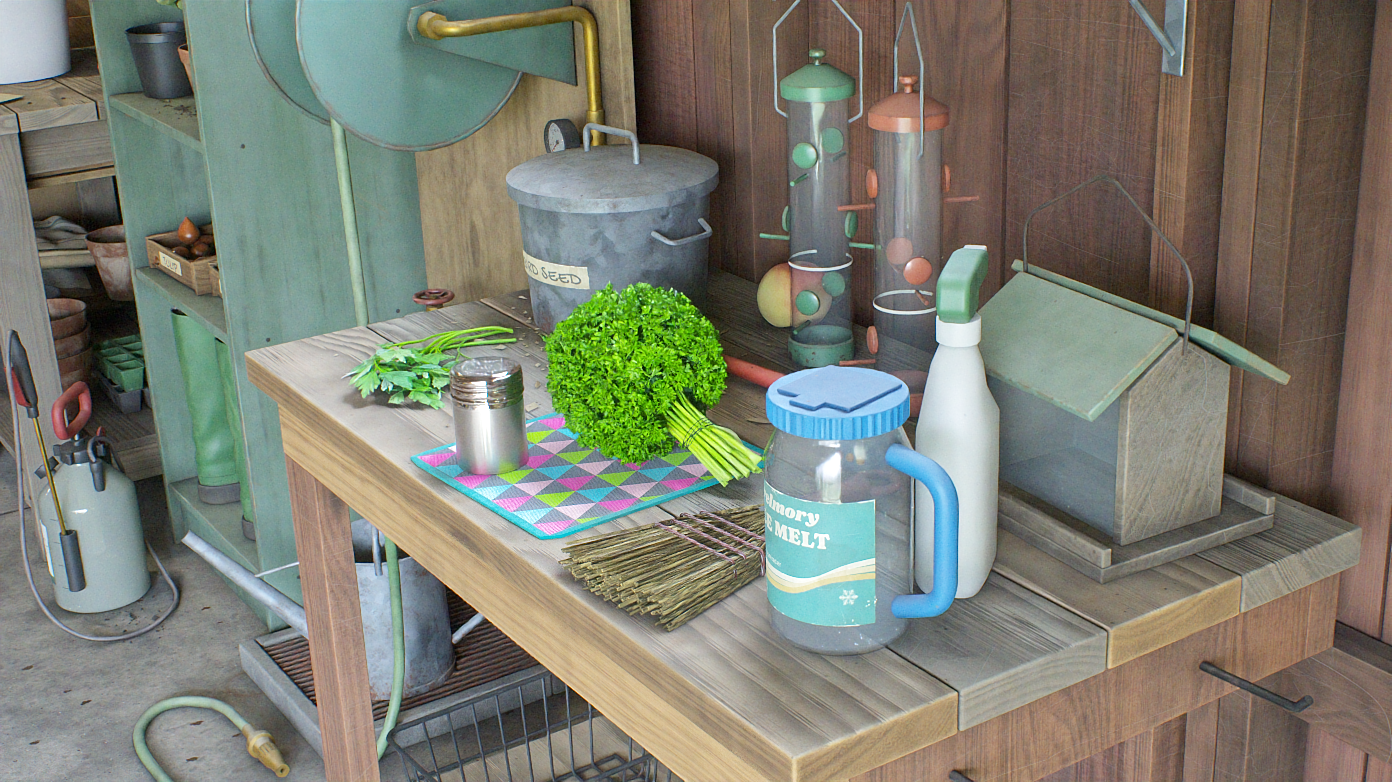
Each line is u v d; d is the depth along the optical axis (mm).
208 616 3232
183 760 2788
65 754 2817
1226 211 1584
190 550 3492
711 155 2428
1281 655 1554
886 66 2074
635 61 2538
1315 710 1689
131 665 3075
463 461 1703
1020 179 1933
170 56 3123
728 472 1646
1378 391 1605
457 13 2333
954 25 1961
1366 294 1592
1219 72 1602
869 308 2207
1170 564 1481
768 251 2241
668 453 1732
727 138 2220
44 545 3455
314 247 2942
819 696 1307
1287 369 1584
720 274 2274
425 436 1803
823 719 1278
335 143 2409
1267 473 1613
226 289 2879
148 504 3705
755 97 2165
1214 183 1639
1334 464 1665
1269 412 1595
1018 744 1392
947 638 1381
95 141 3334
